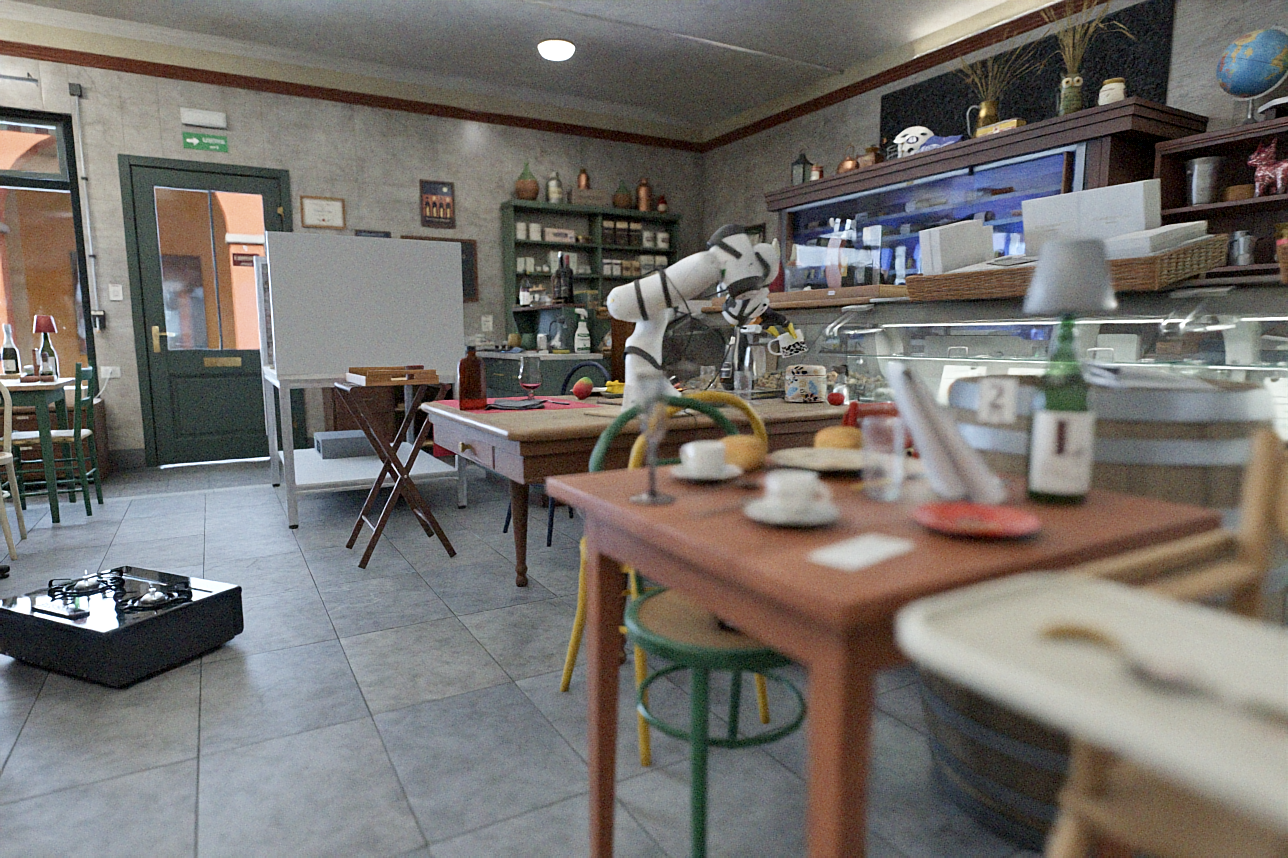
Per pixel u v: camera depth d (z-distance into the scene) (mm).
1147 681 507
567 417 2290
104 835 1534
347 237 3931
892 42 5680
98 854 1477
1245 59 3577
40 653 2270
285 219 6127
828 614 714
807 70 6337
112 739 1899
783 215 6022
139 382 5763
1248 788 395
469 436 2416
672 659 1332
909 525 976
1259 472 829
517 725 1961
